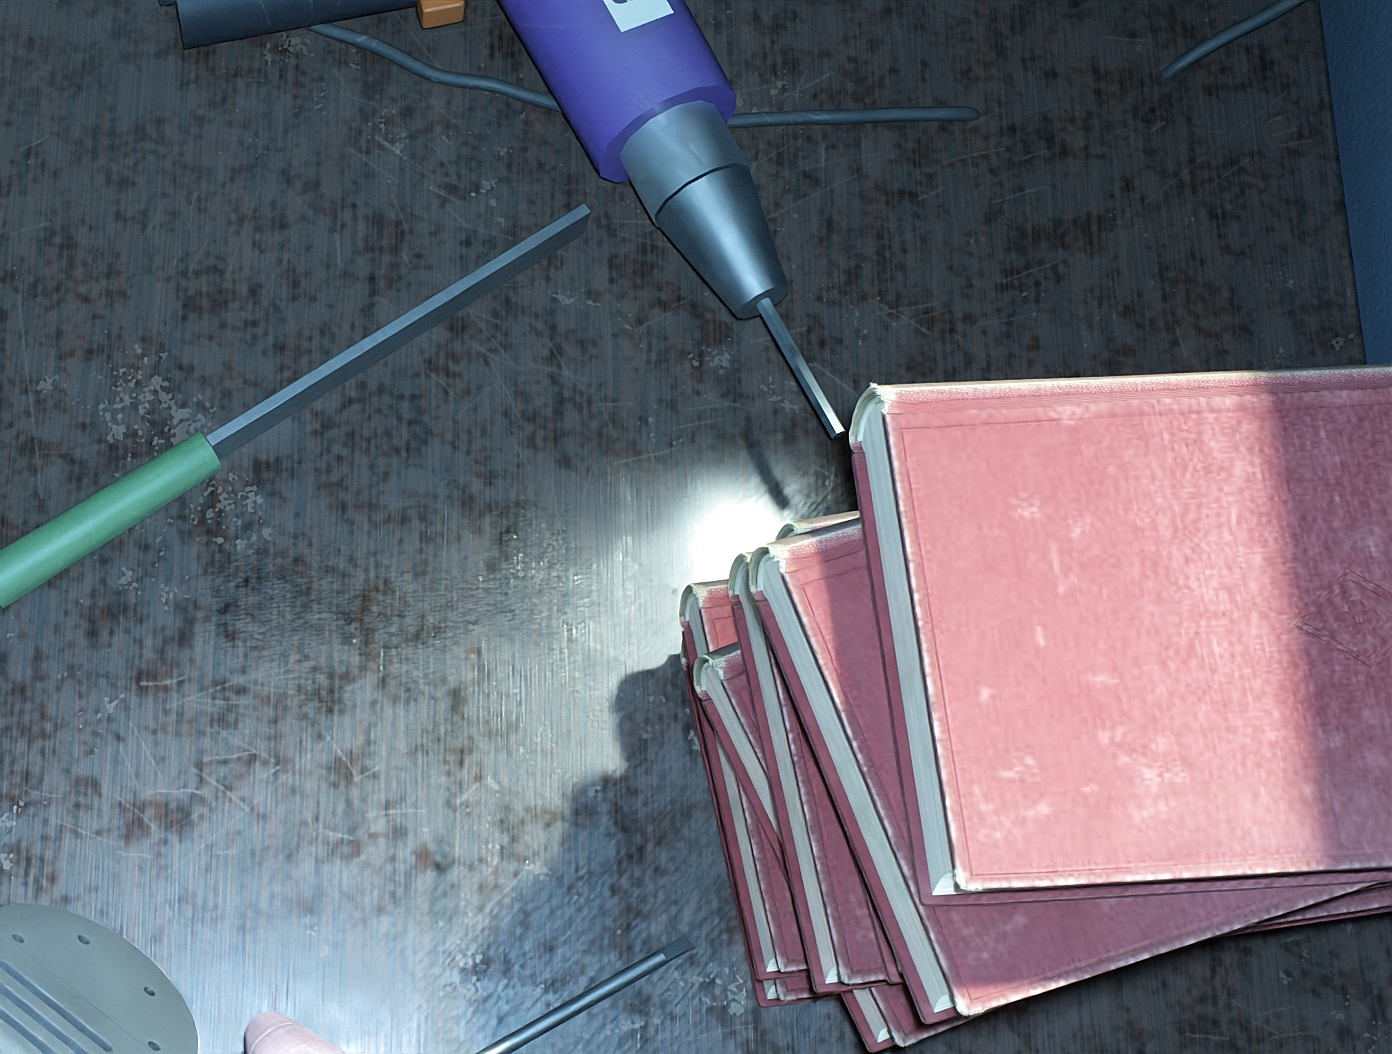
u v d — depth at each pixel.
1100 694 0.511
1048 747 0.507
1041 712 0.510
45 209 0.820
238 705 0.761
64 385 0.798
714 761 0.716
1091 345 0.803
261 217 0.819
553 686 0.763
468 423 0.794
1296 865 0.499
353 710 0.760
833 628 0.552
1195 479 0.528
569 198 0.822
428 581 0.775
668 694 0.762
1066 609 0.518
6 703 0.761
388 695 0.762
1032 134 0.830
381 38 0.843
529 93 0.829
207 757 0.755
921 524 0.524
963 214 0.820
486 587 0.774
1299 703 0.510
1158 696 0.511
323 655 0.766
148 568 0.776
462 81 0.831
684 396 0.797
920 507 0.526
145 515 0.770
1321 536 0.523
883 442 0.547
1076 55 0.841
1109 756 0.507
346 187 0.823
